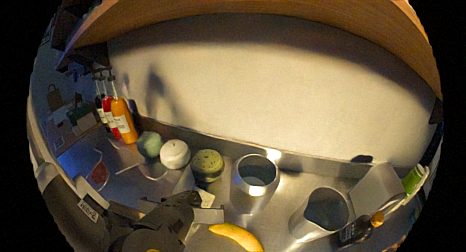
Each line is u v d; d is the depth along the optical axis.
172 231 0.086
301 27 0.220
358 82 0.229
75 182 0.089
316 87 0.271
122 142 0.438
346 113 0.274
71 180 0.082
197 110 0.400
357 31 0.156
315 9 0.141
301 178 0.368
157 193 0.290
